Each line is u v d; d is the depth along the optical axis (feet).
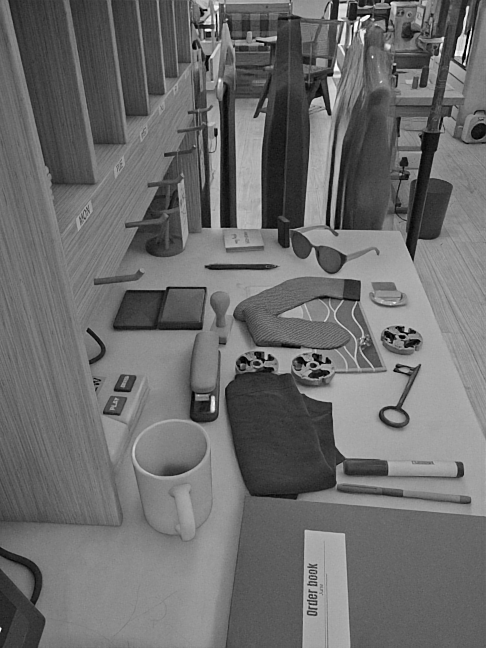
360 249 3.574
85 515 1.864
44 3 1.319
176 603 1.669
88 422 1.600
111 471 1.757
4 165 1.162
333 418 2.309
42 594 1.697
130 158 1.918
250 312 2.824
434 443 2.188
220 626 1.611
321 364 2.528
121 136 1.874
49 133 1.500
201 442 1.870
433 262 9.454
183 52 3.139
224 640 1.579
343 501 1.966
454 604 1.591
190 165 3.520
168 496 1.722
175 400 2.411
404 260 3.444
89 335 2.820
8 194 1.200
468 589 1.628
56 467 1.727
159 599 1.680
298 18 4.082
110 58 1.733
